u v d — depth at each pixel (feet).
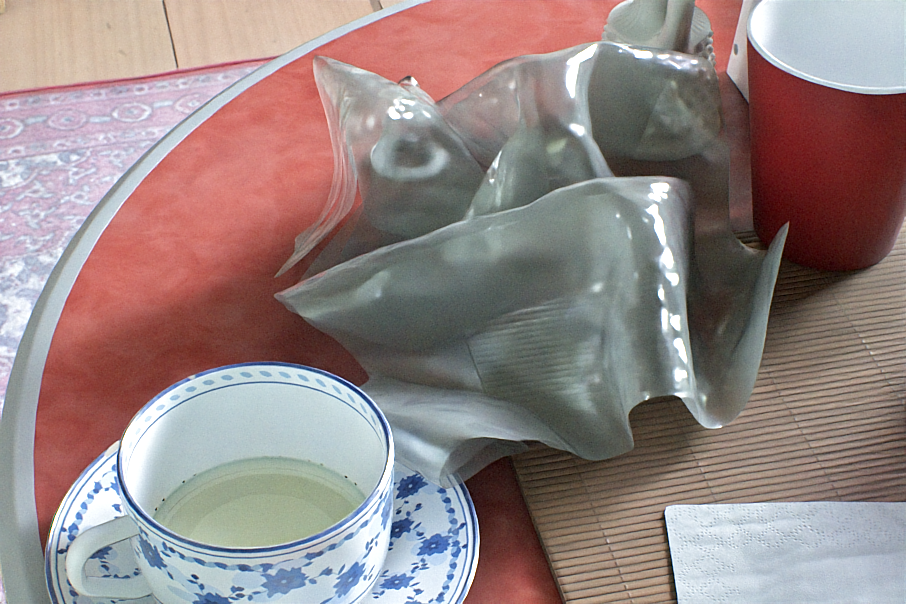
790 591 1.982
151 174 2.658
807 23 2.454
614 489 2.115
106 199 2.614
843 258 2.431
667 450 2.169
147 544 1.835
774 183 2.397
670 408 2.229
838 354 2.314
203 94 7.036
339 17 7.571
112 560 1.981
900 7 2.420
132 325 2.376
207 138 2.736
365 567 1.881
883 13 2.437
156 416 1.965
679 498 2.104
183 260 2.490
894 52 2.449
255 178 2.650
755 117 2.376
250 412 2.045
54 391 2.270
